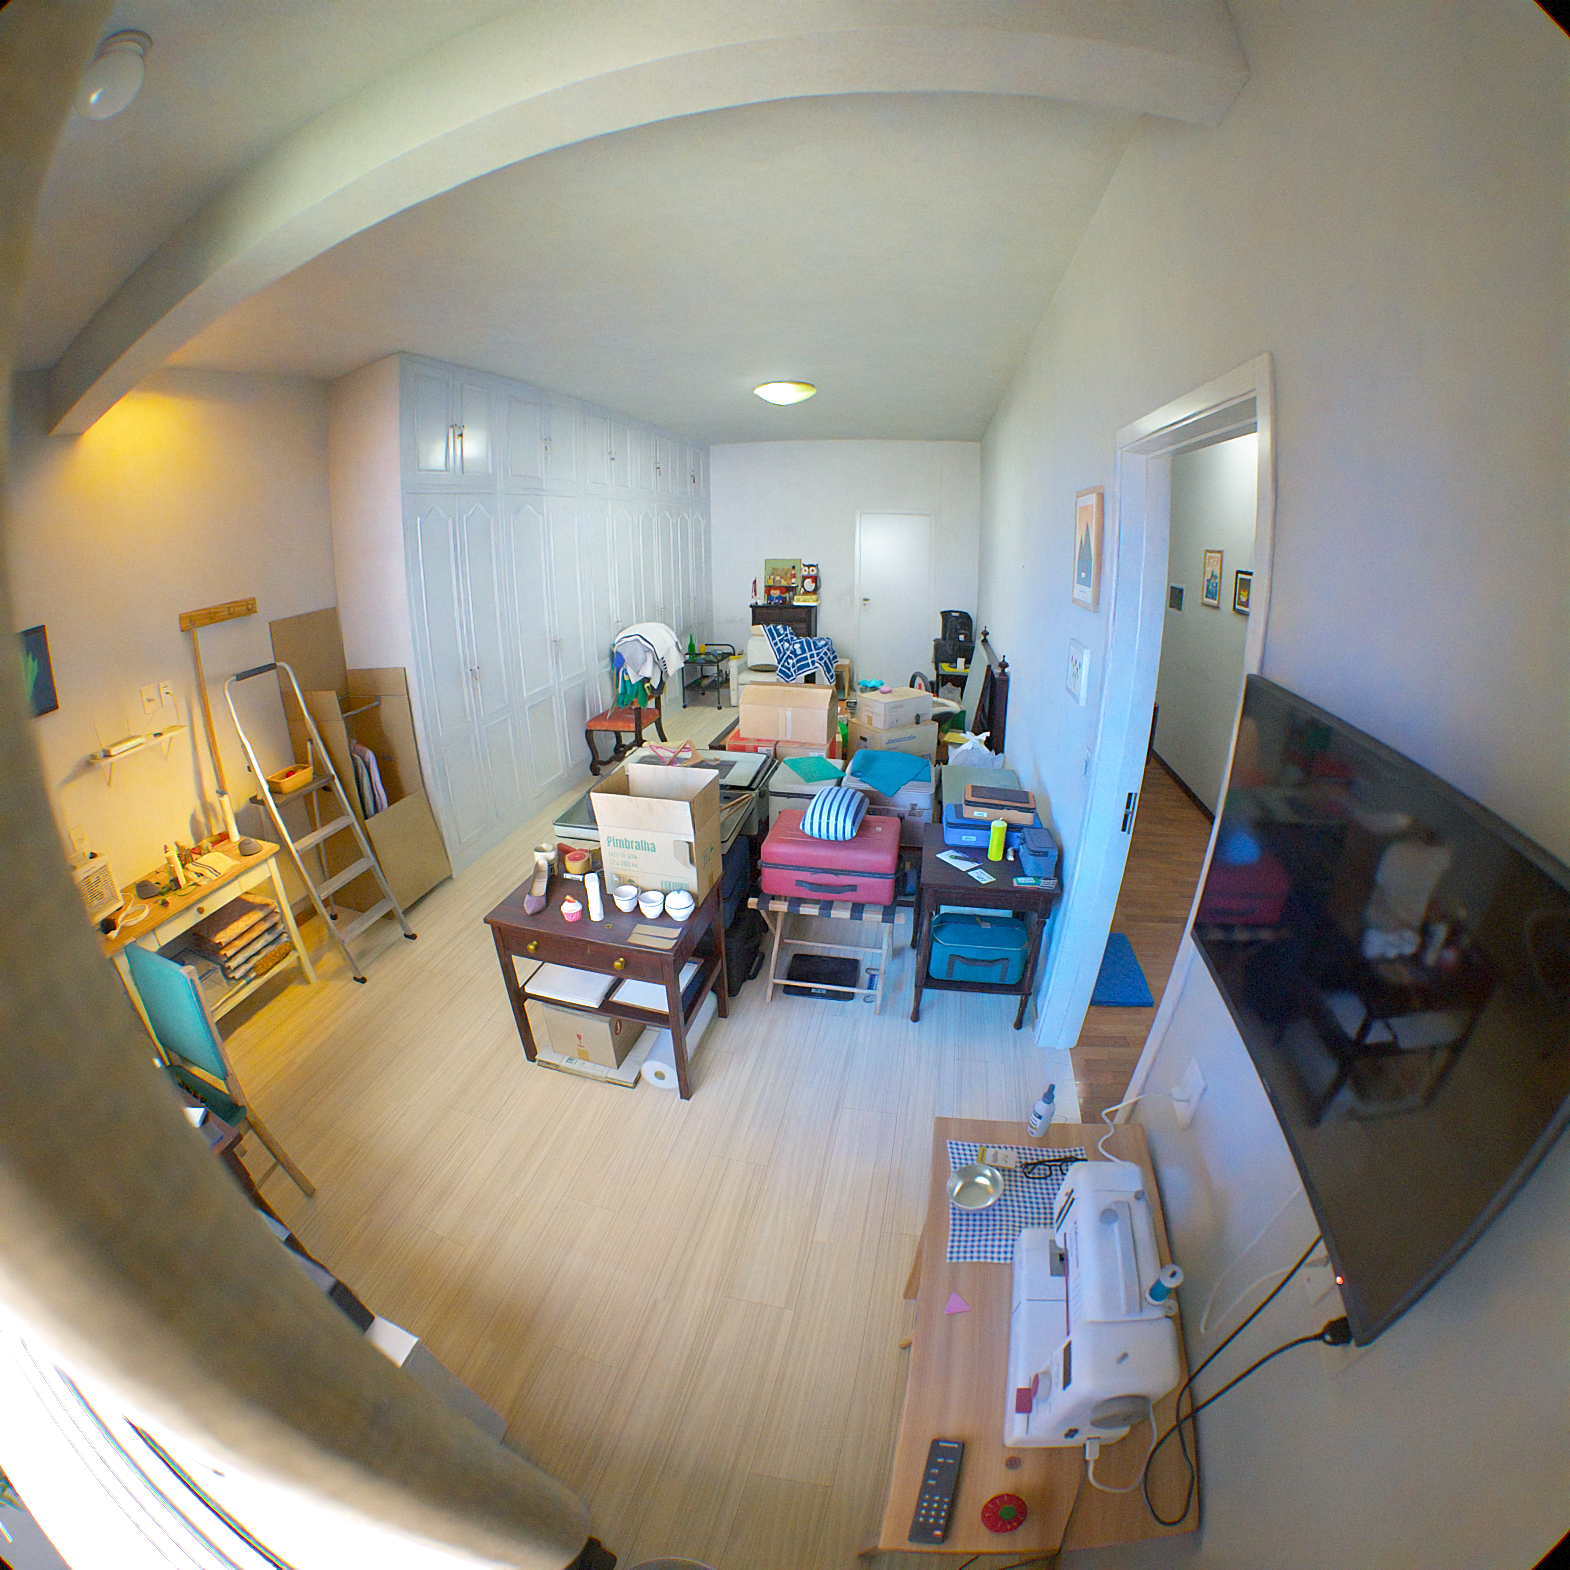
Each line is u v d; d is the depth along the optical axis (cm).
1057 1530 40.8
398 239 145.1
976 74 62.9
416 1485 15.5
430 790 343.8
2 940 7.0
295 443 261.0
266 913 242.5
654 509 599.3
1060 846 238.9
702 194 152.2
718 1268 151.7
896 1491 51.3
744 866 283.6
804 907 244.1
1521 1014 22.9
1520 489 27.3
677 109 77.9
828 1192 177.3
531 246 175.0
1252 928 70.8
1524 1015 22.6
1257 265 64.5
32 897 8.2
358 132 71.7
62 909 9.3
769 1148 194.8
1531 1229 17.6
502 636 393.7
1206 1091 89.8
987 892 222.7
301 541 282.1
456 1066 222.3
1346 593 61.1
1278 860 66.0
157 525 192.0
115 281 89.8
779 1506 85.4
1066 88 61.3
